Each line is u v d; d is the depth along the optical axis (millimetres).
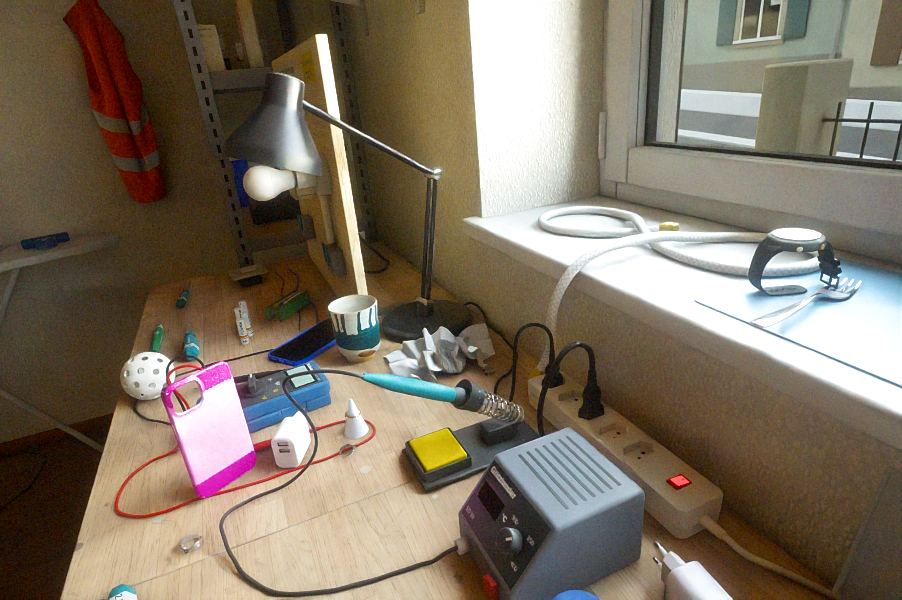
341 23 1364
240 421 614
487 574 443
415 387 562
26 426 2215
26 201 1975
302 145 708
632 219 762
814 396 400
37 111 1905
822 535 455
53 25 1849
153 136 1997
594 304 682
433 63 969
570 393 679
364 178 1517
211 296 1227
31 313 2094
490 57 842
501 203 935
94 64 1858
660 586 453
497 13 824
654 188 853
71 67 1905
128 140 1955
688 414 571
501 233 829
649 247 706
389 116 1272
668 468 533
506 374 786
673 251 649
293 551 521
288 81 702
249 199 1764
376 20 1200
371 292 1164
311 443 679
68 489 1967
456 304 1015
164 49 2002
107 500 611
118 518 583
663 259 658
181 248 2245
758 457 498
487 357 833
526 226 855
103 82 1866
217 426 592
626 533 449
